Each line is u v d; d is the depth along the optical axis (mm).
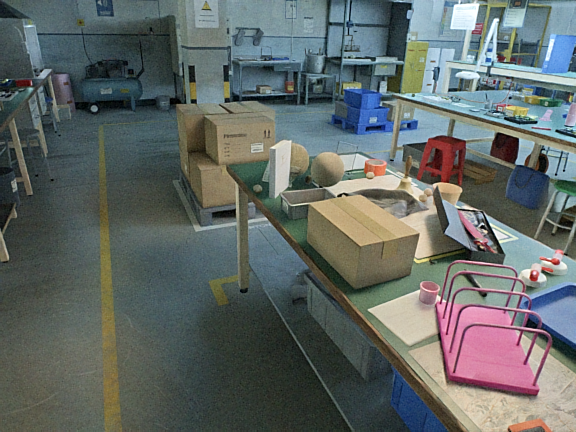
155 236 2872
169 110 6924
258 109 3405
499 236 1404
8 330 1961
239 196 2033
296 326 1784
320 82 8322
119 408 1587
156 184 3782
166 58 7058
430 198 1701
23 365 1765
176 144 5025
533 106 3969
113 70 6436
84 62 6586
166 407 1601
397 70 8410
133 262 2556
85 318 2062
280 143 1648
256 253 2703
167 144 5014
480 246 1257
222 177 2958
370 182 1854
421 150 4737
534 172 3455
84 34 6427
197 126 3208
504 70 3806
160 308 2155
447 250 1304
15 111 3066
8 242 2730
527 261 1258
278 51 7797
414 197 1638
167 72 7159
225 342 1941
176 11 6819
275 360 1847
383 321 980
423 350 895
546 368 854
